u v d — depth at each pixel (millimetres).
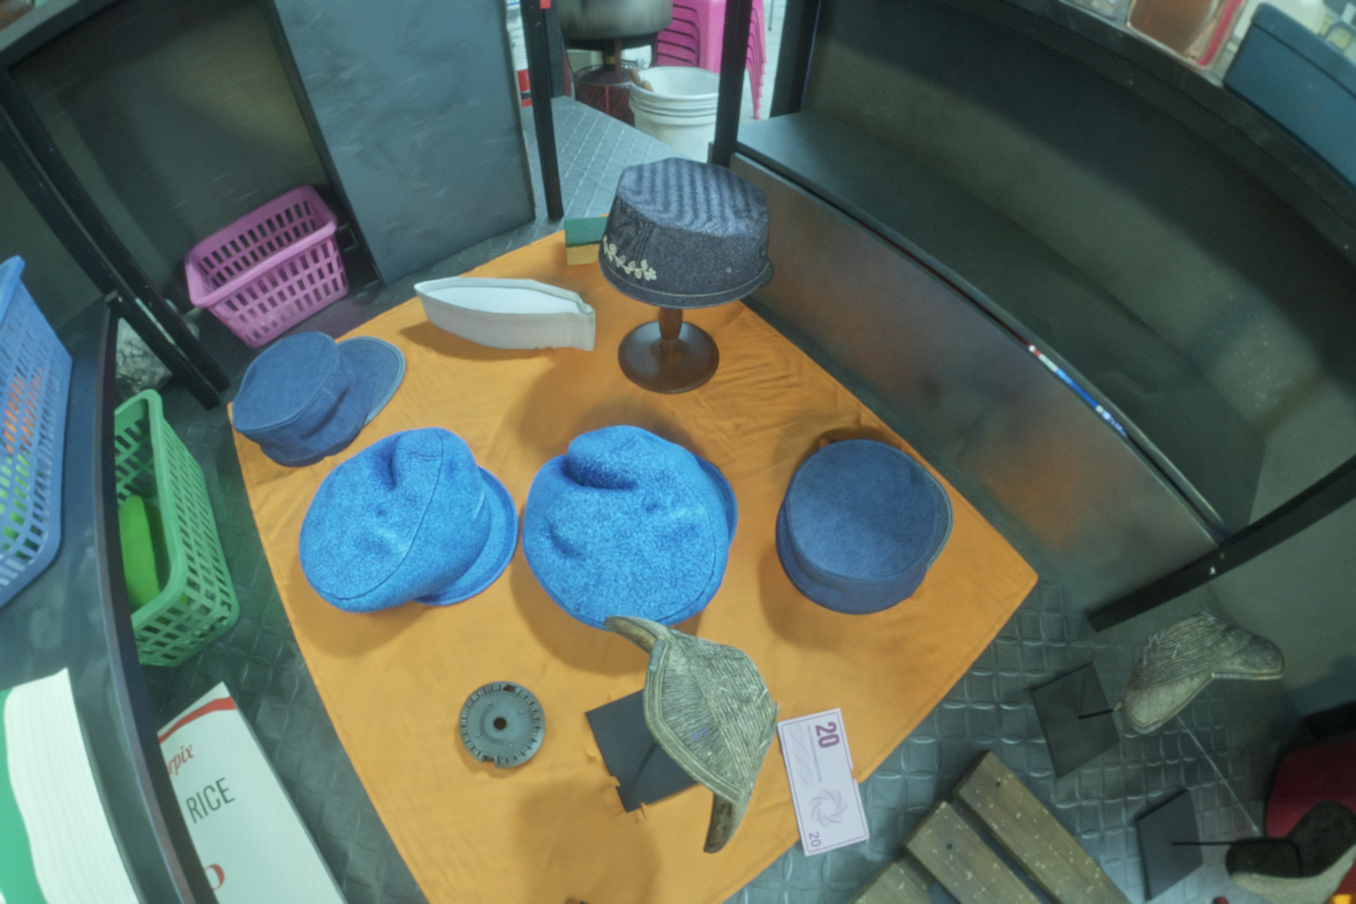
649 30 1307
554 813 461
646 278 515
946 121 580
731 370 732
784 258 707
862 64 620
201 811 365
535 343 743
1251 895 318
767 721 307
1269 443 403
